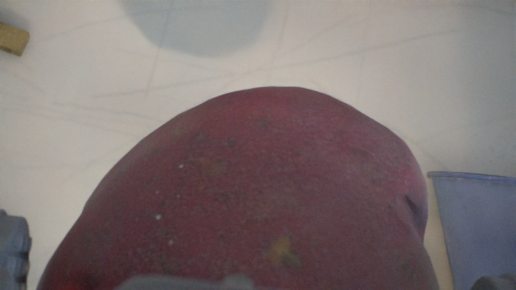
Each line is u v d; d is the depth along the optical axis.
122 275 0.151
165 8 0.336
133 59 0.327
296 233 0.150
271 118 0.165
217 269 0.147
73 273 0.158
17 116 0.315
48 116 0.316
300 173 0.157
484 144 0.331
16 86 0.319
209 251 0.149
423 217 0.172
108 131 0.317
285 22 0.339
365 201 0.158
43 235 0.302
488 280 0.156
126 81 0.324
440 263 0.313
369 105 0.331
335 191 0.156
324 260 0.149
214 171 0.157
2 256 0.140
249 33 0.336
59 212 0.305
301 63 0.334
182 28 0.334
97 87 0.322
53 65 0.323
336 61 0.336
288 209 0.152
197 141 0.164
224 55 0.332
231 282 0.069
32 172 0.309
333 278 0.148
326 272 0.149
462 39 0.345
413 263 0.159
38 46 0.325
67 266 0.161
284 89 0.174
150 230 0.154
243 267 0.147
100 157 0.313
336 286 0.148
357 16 0.343
